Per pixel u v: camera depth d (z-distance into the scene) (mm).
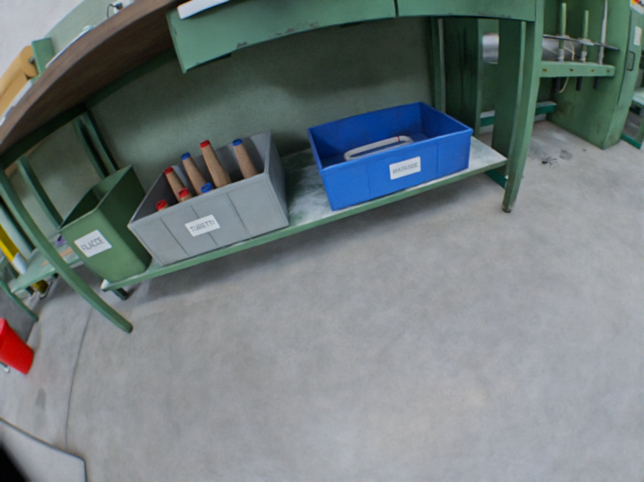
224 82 906
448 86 1224
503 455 345
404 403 497
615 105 1032
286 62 957
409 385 532
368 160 710
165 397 480
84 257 508
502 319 626
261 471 357
